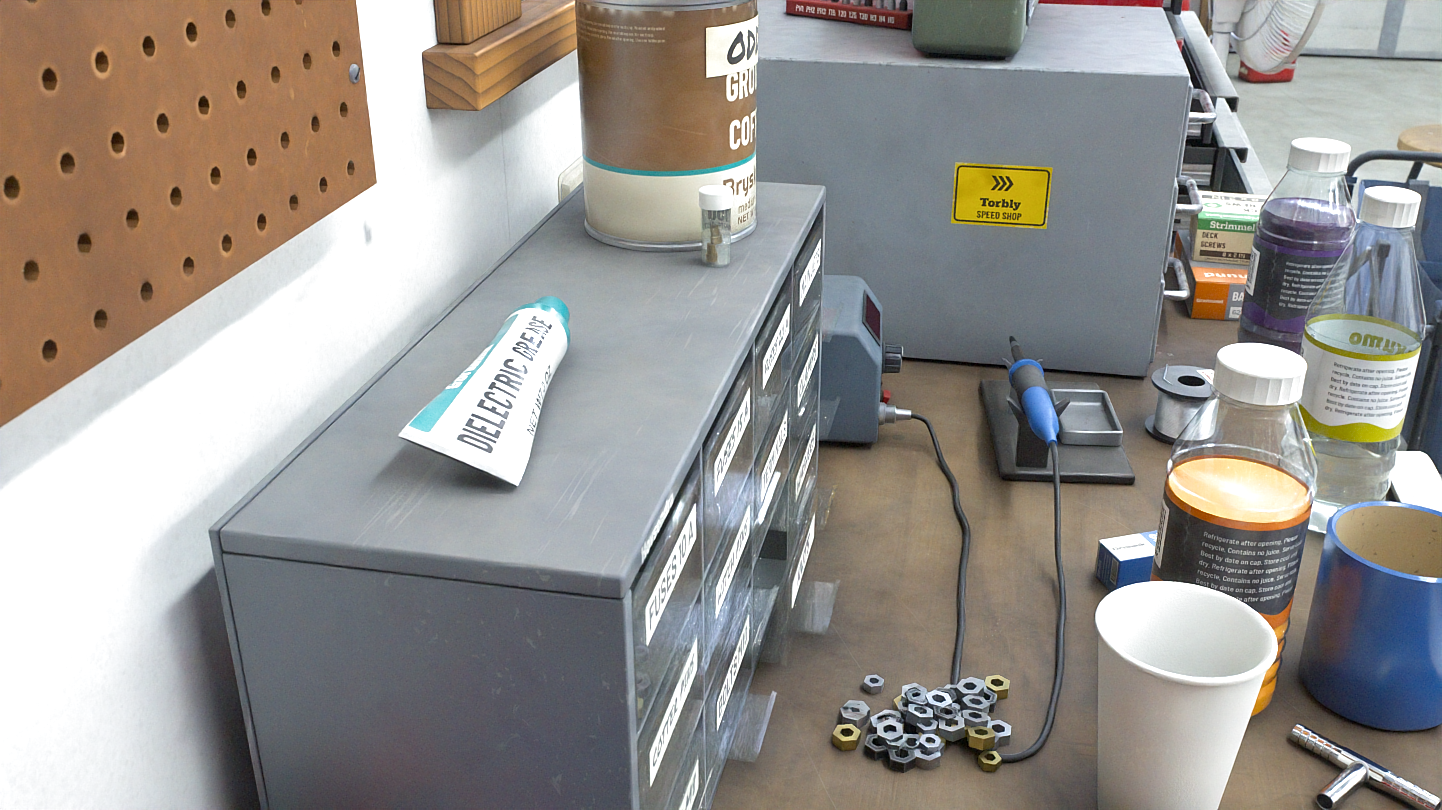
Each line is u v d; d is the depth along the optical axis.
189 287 0.487
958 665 0.780
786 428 0.813
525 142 0.877
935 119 1.079
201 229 0.491
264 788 0.556
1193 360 1.172
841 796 0.689
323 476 0.540
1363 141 5.336
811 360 0.895
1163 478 0.985
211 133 0.492
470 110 0.723
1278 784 0.695
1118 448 1.009
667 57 0.730
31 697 0.462
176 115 0.470
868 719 0.742
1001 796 0.688
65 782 0.483
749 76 0.764
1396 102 5.910
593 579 0.476
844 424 1.016
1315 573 0.871
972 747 0.717
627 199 0.769
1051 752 0.718
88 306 0.434
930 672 0.780
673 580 0.549
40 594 0.462
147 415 0.511
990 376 1.144
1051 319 1.128
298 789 0.552
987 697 0.753
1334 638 0.730
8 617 0.447
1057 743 0.724
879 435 1.048
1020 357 1.048
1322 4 2.563
